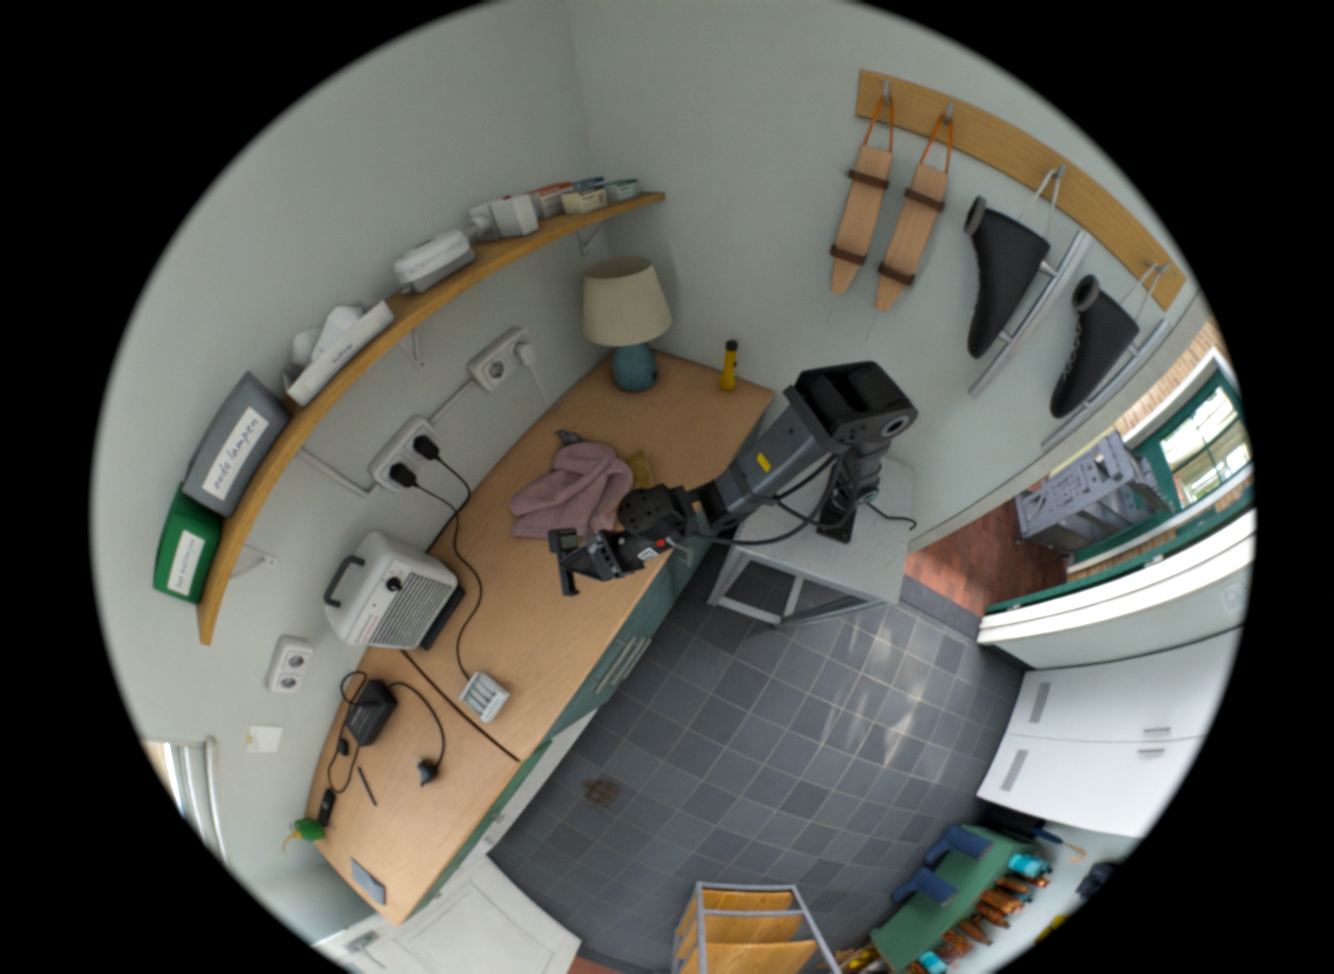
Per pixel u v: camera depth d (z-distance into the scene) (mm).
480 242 369
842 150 234
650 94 223
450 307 432
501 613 612
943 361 476
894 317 470
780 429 343
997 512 1584
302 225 115
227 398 145
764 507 653
